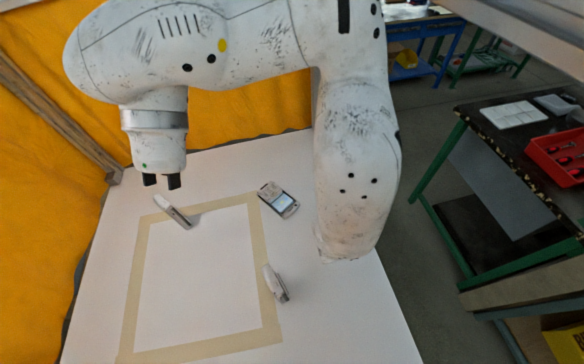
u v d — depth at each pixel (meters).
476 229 1.340
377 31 0.176
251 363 0.463
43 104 0.544
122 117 0.240
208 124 0.785
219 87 0.221
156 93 0.234
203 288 0.561
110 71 0.173
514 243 1.268
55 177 0.591
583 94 1.016
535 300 1.077
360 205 0.197
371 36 0.176
